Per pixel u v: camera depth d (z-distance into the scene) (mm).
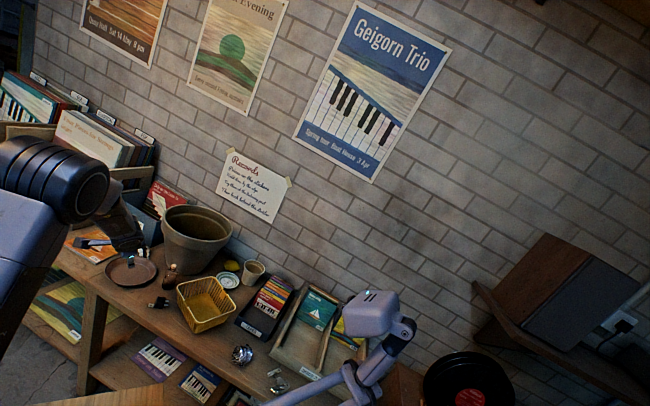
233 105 925
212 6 844
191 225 980
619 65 654
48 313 967
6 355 935
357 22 766
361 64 797
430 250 916
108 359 944
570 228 794
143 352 1029
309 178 942
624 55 645
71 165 234
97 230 864
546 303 635
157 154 1061
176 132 1012
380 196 903
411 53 758
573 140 728
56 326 944
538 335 659
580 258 605
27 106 912
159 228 923
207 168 1025
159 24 901
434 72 759
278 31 826
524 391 989
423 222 894
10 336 220
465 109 771
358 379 373
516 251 851
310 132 891
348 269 1010
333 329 962
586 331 628
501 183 805
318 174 930
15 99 916
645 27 618
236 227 1072
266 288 948
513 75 719
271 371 738
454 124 789
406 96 794
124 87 1009
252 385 676
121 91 1017
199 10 861
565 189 768
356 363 399
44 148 231
